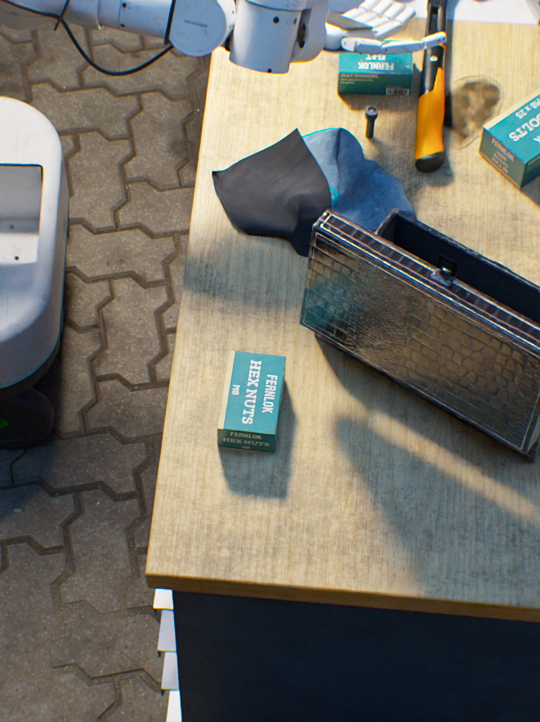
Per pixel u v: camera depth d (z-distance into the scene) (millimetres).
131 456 3234
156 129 3620
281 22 2192
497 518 2149
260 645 2293
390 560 2120
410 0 2571
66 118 3633
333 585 2103
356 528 2141
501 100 2479
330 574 2110
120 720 2981
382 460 2188
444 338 2045
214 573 2109
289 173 2407
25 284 2970
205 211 2380
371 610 2174
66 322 3389
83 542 3146
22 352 2986
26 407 3107
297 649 2293
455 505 2157
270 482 2172
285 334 2281
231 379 2188
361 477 2176
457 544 2131
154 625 3066
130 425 3268
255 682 2399
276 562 2117
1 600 3089
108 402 3292
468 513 2152
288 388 2240
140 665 3029
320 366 2257
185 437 2203
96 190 3541
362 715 2464
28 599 3091
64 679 3016
